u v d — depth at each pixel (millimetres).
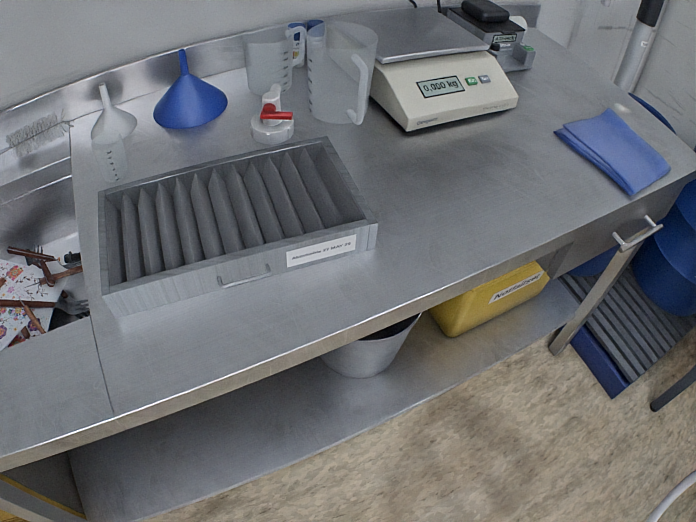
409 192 718
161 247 610
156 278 532
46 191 757
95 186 692
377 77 815
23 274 732
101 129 753
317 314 577
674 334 1517
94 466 1030
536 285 1367
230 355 535
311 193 680
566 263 823
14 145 714
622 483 1285
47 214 792
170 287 548
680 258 1408
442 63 834
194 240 595
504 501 1264
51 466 976
